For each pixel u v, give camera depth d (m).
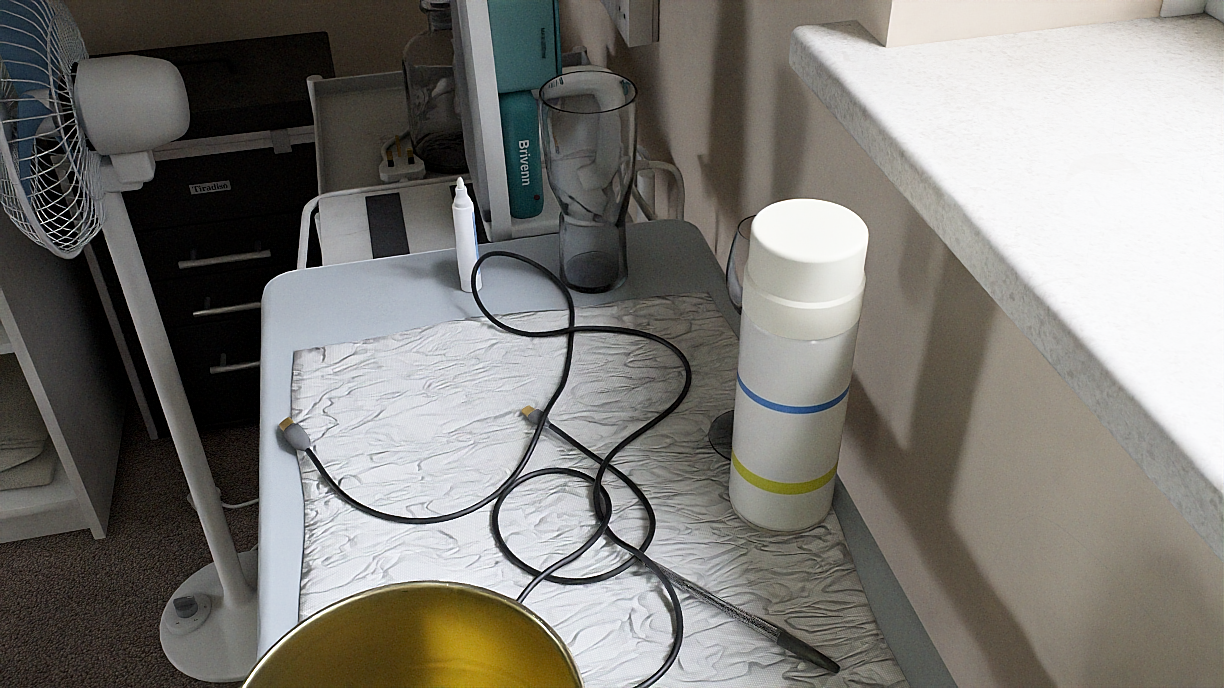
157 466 2.039
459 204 0.874
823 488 0.691
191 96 1.738
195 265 1.793
